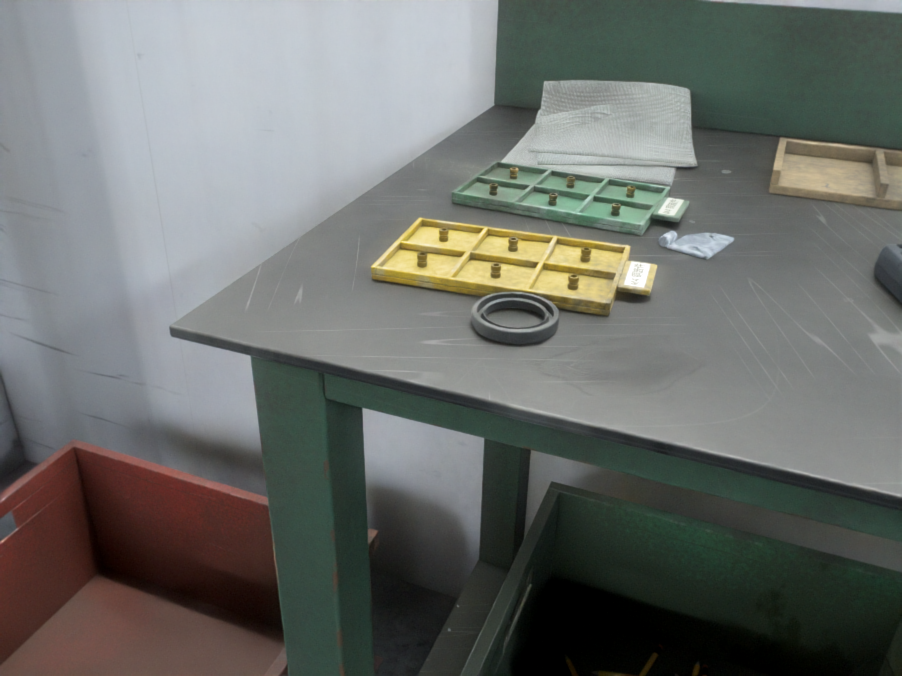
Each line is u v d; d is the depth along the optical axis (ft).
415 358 1.450
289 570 1.900
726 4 2.584
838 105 2.593
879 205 2.128
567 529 3.236
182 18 3.439
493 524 3.619
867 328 1.566
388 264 1.760
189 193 3.850
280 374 1.627
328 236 1.923
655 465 1.391
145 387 4.598
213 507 3.919
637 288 1.638
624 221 1.949
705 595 3.126
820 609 2.958
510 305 1.608
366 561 2.003
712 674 3.183
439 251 1.806
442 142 2.593
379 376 1.404
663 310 1.620
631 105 2.632
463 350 1.476
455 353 1.466
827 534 3.389
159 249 4.083
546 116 2.680
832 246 1.908
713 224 2.018
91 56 3.706
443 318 1.580
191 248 4.000
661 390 1.370
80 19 3.637
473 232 1.920
